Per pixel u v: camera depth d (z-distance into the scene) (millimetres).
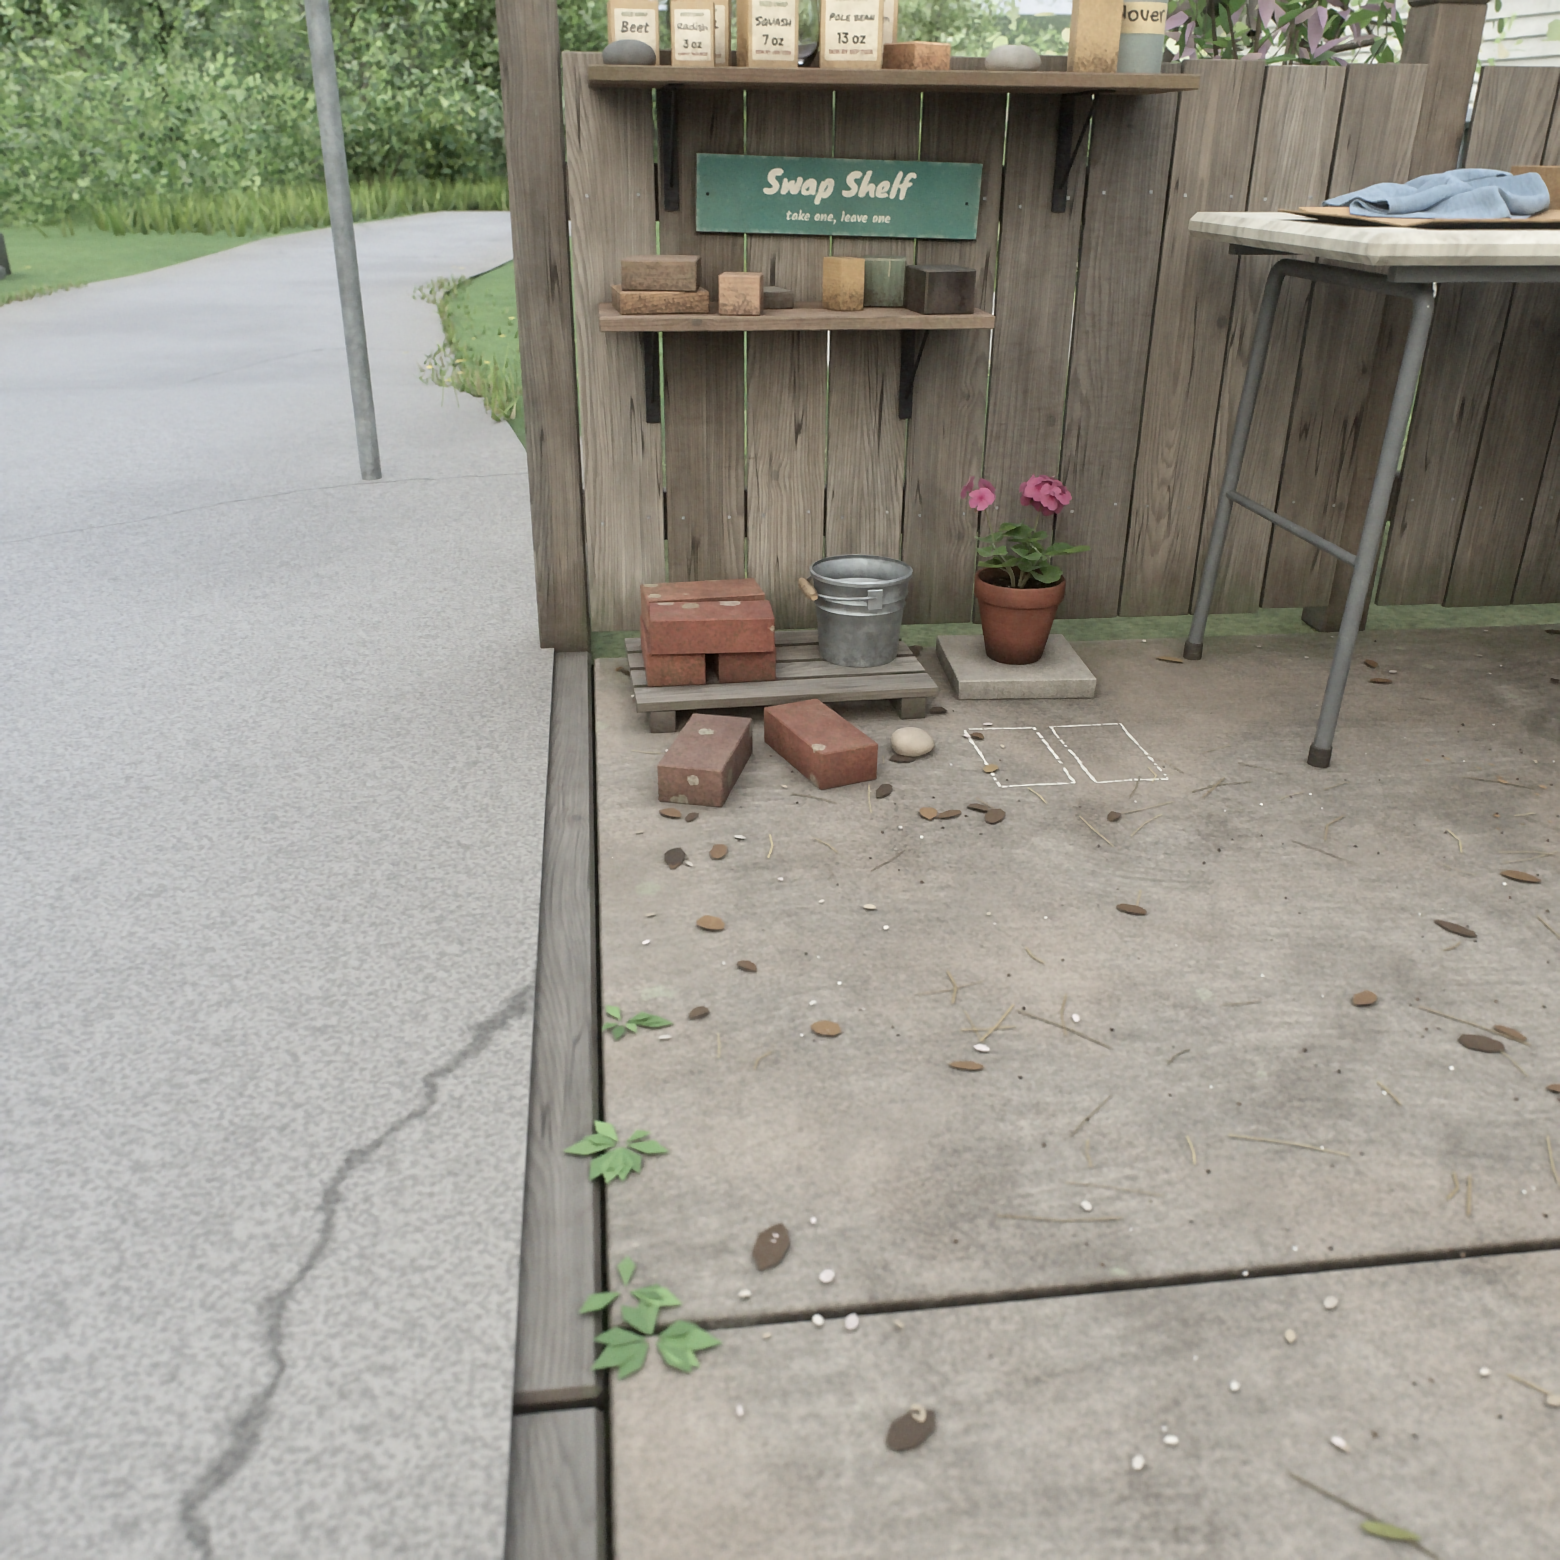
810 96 2128
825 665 2263
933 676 2368
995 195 2224
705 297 2058
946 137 2178
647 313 2050
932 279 2057
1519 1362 1037
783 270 2230
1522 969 1535
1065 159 2209
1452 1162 1241
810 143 2156
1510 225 1805
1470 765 2043
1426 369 2440
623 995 1474
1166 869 1741
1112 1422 985
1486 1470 952
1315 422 2455
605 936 1583
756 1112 1298
